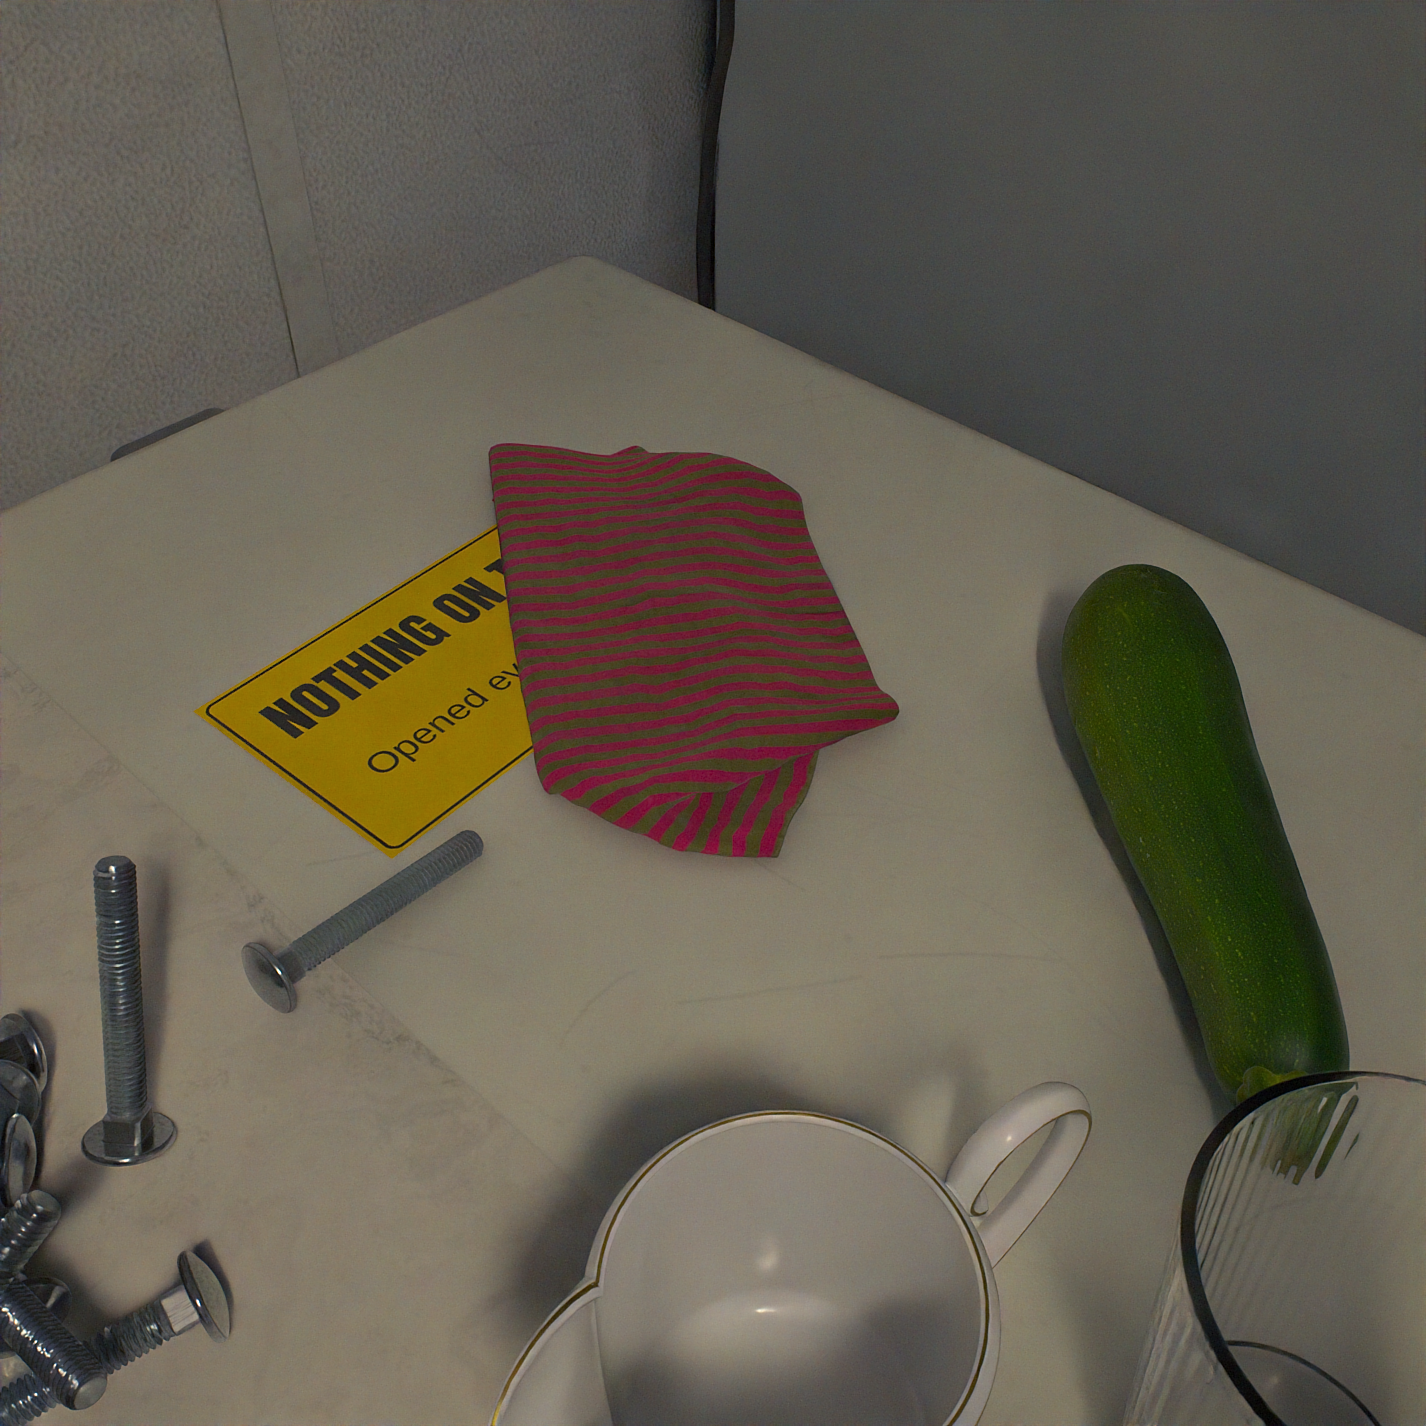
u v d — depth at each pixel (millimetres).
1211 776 395
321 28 665
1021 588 524
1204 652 423
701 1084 373
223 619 507
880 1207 283
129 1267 334
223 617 508
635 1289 284
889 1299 300
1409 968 402
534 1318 327
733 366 638
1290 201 601
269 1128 361
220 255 683
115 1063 341
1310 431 648
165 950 400
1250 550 703
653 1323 301
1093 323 698
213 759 456
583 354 644
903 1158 264
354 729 466
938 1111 368
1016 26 645
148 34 607
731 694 462
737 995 393
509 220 807
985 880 423
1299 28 563
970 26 661
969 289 738
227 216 676
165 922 408
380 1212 345
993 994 394
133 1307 327
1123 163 644
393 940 405
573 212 841
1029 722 473
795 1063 377
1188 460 701
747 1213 296
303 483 568
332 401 613
